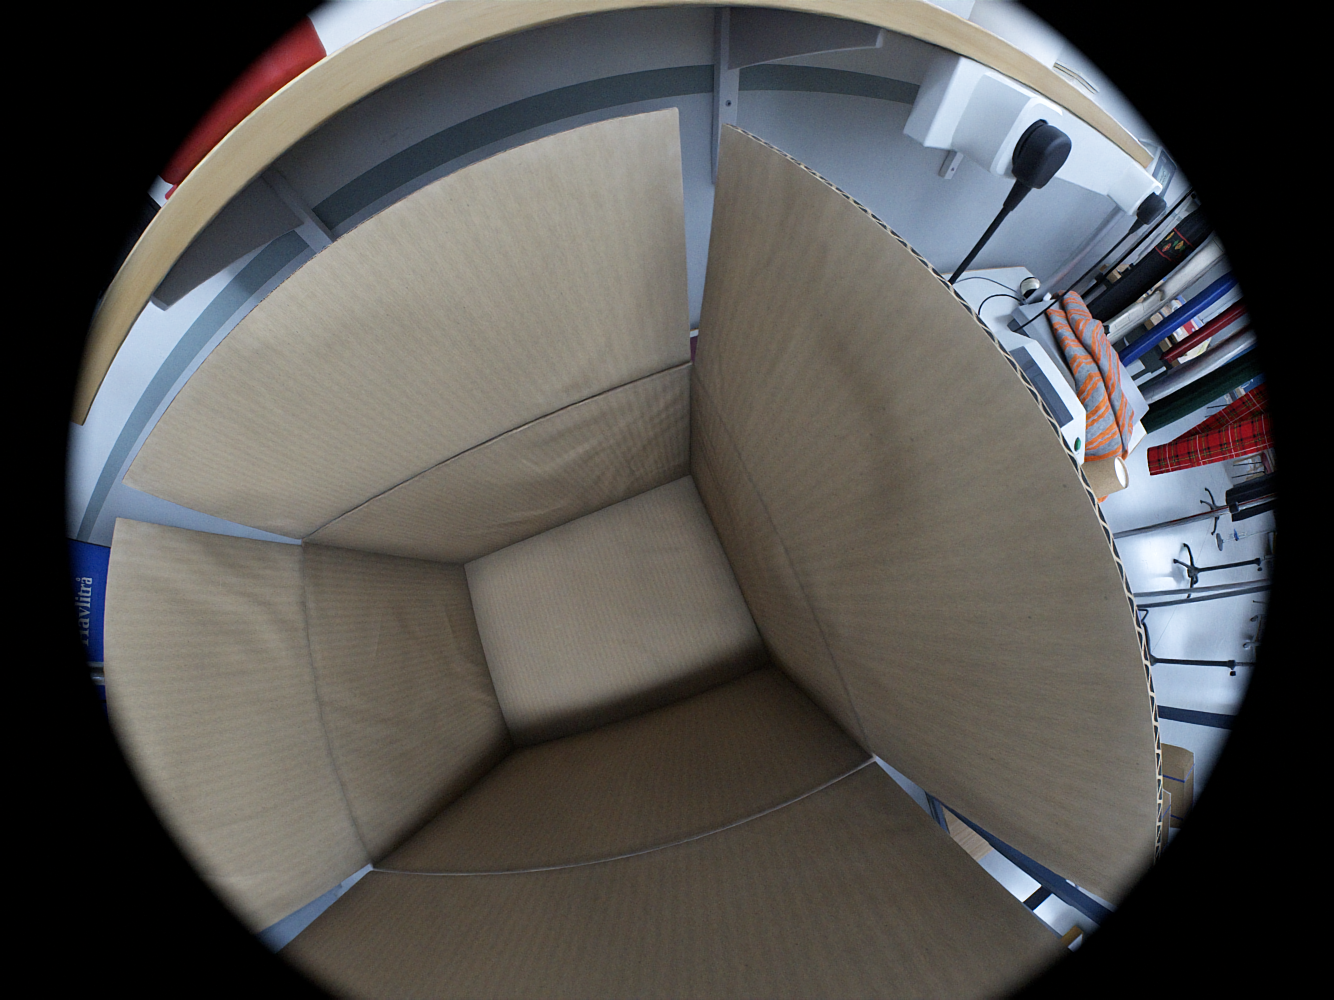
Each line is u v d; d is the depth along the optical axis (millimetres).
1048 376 291
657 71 189
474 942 74
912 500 80
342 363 112
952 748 79
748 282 116
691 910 88
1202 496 1090
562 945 76
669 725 304
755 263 106
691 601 407
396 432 165
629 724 343
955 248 539
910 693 100
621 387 218
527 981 57
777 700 268
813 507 135
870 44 87
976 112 100
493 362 156
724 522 344
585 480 338
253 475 125
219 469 106
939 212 432
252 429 106
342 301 91
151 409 166
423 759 227
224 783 71
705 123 251
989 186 370
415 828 175
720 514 349
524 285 126
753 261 107
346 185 170
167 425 68
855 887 75
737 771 184
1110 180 134
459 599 396
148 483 75
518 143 217
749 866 104
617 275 139
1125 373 405
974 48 62
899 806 102
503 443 220
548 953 71
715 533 431
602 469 330
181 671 77
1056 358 425
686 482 455
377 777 174
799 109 247
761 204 87
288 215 146
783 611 231
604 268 134
